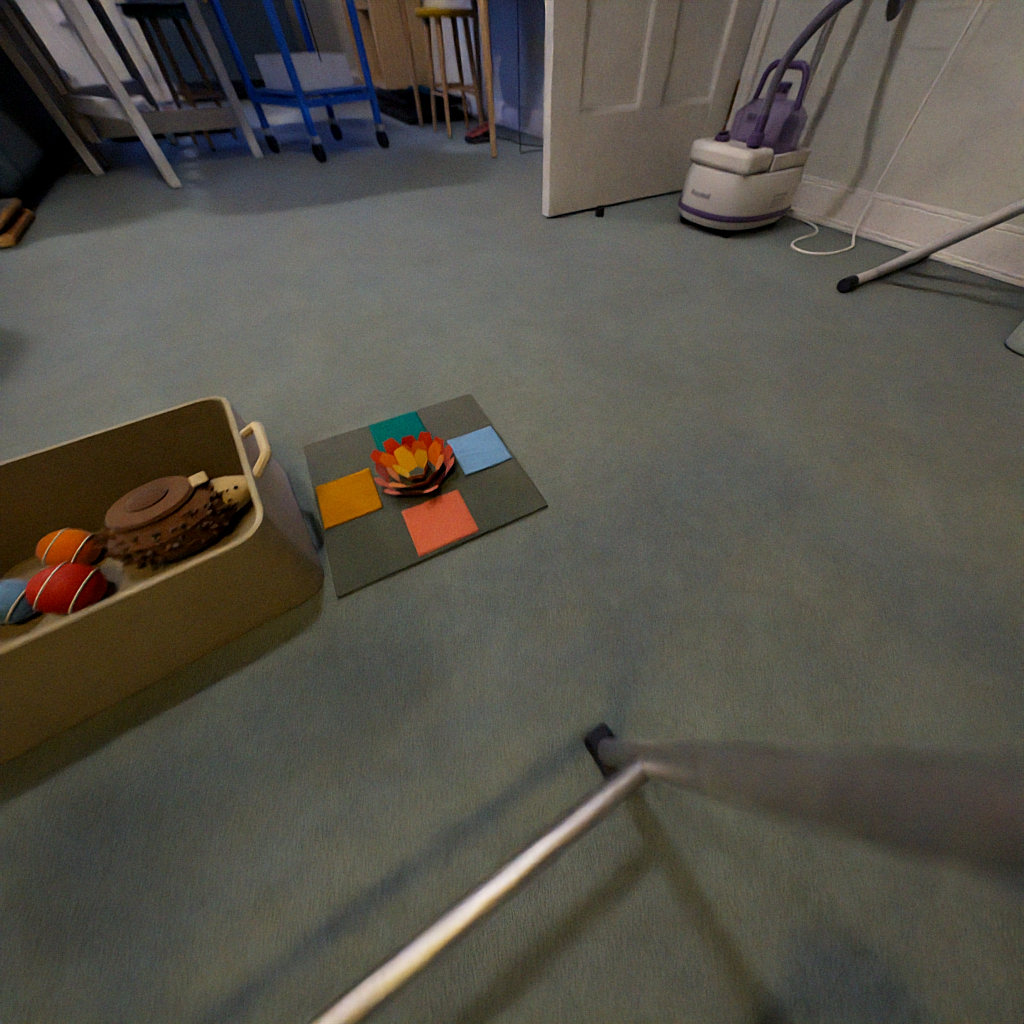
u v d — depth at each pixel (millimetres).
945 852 66
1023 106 850
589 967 267
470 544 483
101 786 331
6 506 418
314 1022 166
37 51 1397
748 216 1099
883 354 754
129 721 362
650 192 1396
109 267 1033
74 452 421
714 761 142
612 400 665
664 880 294
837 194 1172
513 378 707
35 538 453
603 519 507
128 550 419
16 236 1147
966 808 63
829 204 1198
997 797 59
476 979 264
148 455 465
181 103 1905
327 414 644
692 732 355
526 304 891
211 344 785
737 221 1103
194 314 865
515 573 458
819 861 300
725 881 294
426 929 183
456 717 363
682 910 284
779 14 1127
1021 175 889
